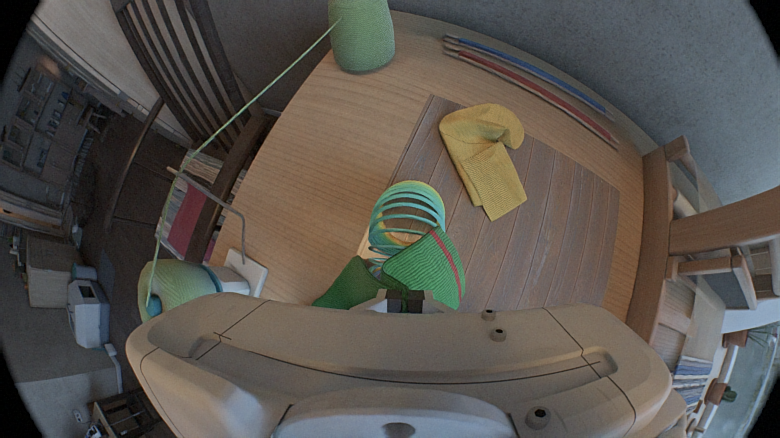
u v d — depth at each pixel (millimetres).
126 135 1256
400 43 352
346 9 221
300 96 331
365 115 320
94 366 528
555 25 264
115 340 865
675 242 190
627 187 294
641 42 173
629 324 235
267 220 292
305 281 276
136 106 434
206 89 721
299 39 546
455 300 183
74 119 997
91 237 1053
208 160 618
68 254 775
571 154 306
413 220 289
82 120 1105
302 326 79
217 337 63
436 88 329
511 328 77
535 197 292
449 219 288
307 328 78
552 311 85
